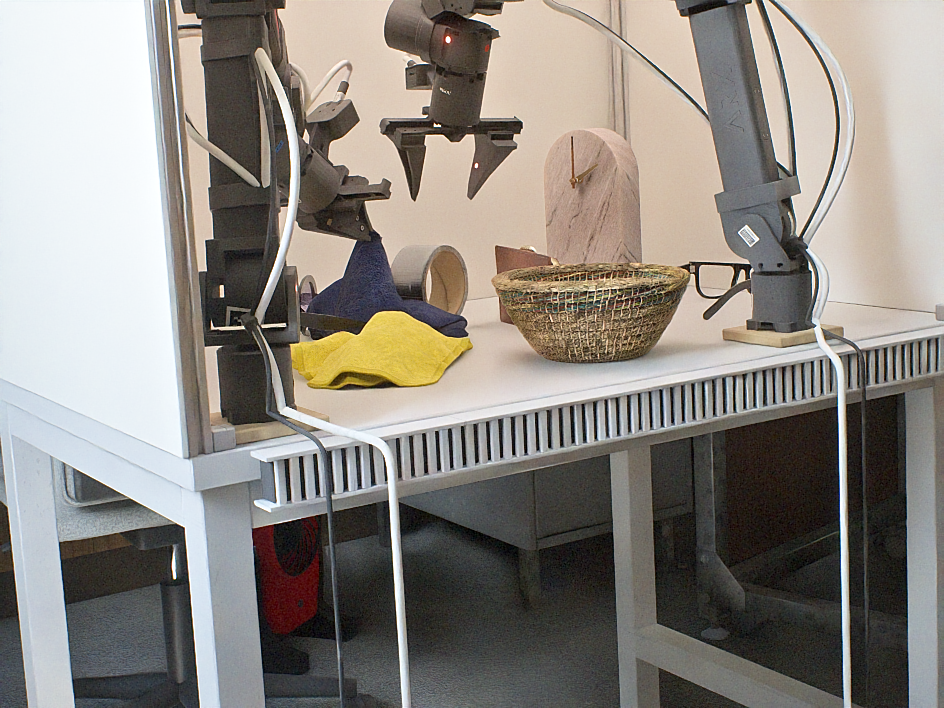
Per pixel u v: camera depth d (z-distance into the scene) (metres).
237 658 1.243
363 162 1.920
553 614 2.910
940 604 1.692
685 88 2.004
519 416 1.317
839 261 1.813
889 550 3.133
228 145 1.266
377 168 1.932
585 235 1.917
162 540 2.193
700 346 1.570
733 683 1.999
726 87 1.542
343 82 1.695
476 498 3.005
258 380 1.246
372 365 1.445
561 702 2.490
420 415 1.304
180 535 2.180
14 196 1.480
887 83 1.717
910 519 1.703
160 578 3.234
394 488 1.216
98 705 2.587
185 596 2.330
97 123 1.253
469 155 2.002
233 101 1.269
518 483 2.871
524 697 2.518
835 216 1.809
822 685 2.502
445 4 1.660
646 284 1.454
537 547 2.879
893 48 1.703
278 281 1.255
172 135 1.162
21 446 1.677
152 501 1.308
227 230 1.262
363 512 3.483
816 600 2.569
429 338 1.521
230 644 1.238
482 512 2.993
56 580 1.714
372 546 3.420
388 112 1.932
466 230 2.011
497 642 2.778
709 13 1.537
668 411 1.404
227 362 1.249
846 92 1.559
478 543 3.398
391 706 2.512
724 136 1.551
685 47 1.994
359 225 1.705
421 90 1.954
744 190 1.544
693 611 2.884
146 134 1.163
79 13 1.254
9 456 1.683
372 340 1.486
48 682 1.722
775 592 2.620
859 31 1.741
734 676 1.996
